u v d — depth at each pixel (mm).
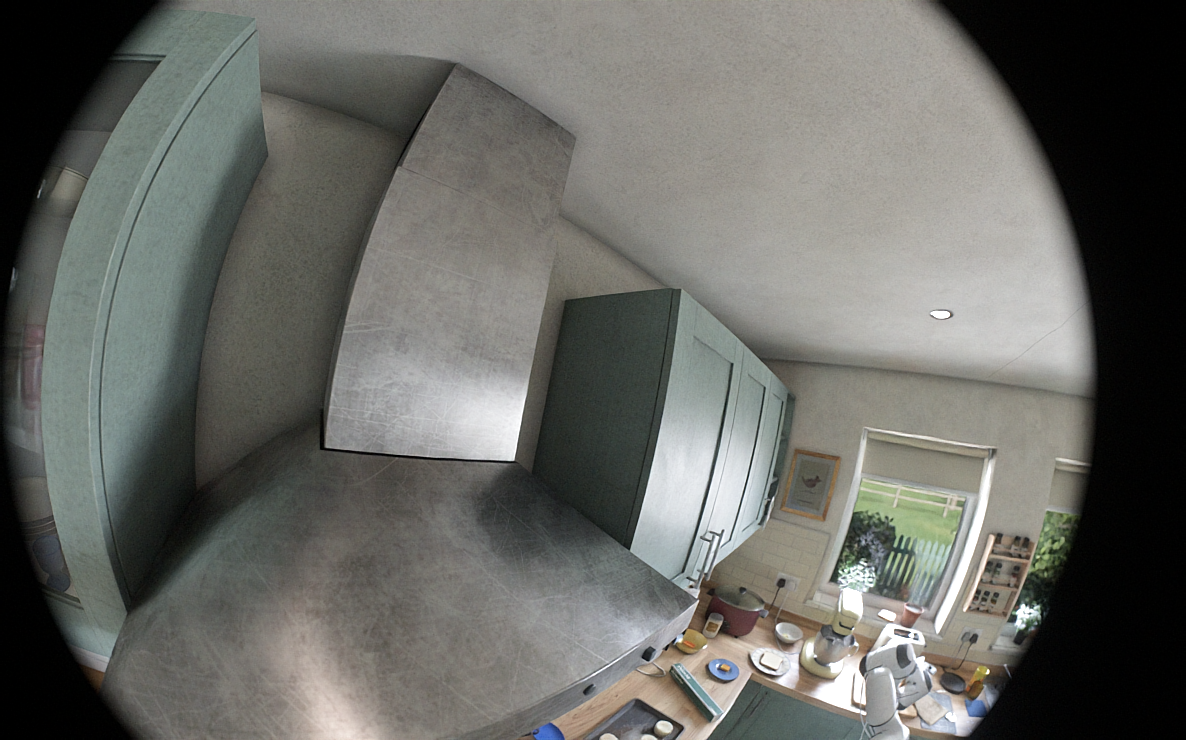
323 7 166
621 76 312
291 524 211
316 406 473
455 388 382
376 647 179
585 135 454
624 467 582
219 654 96
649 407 564
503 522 354
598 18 222
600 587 346
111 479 106
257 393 403
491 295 399
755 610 1132
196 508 249
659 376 559
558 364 774
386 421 332
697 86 292
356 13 194
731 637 1146
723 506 872
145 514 159
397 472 324
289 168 373
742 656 991
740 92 275
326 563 207
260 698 93
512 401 436
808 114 255
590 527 422
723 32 194
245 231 351
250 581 153
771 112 284
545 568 332
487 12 224
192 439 316
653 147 446
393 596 222
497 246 395
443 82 336
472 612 249
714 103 311
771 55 197
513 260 413
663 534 628
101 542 76
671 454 580
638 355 601
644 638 309
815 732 542
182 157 128
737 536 1048
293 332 435
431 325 355
